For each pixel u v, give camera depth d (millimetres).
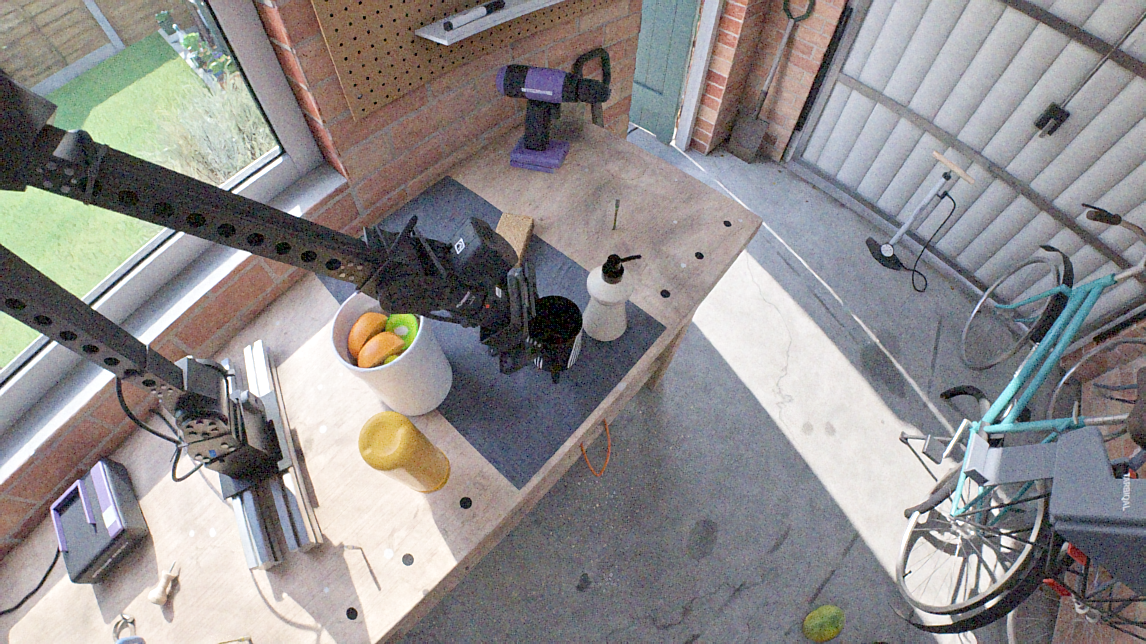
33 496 465
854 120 1877
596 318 661
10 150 151
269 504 554
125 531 458
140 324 580
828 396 1576
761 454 1464
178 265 630
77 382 516
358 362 518
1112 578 789
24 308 217
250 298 705
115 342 301
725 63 1818
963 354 1557
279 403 626
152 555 488
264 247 318
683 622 1174
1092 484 527
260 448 520
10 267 202
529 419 641
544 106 741
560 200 877
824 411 1543
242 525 498
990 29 1149
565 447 620
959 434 1188
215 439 446
